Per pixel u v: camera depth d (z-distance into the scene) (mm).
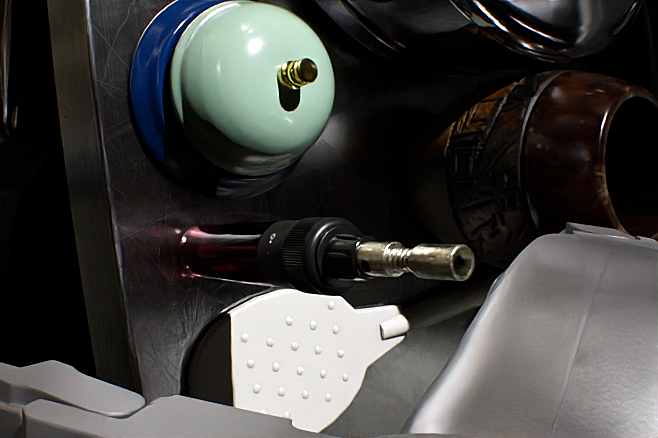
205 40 262
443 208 329
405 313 355
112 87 277
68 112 299
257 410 315
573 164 275
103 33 274
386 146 354
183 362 300
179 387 300
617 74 434
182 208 297
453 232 333
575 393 85
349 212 344
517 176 290
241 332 309
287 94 268
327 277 226
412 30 300
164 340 295
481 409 85
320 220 229
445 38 297
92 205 292
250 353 312
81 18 272
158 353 294
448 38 296
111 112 278
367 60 345
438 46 306
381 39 321
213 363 303
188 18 279
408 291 367
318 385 332
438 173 326
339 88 337
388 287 359
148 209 289
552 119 282
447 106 347
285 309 321
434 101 371
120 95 279
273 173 305
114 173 280
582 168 273
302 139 279
